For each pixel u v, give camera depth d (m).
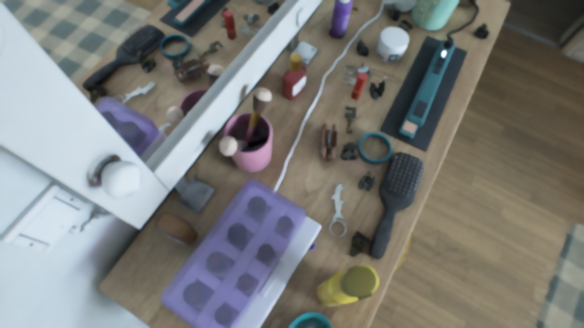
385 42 0.757
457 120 0.733
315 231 0.562
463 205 1.441
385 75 0.782
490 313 1.262
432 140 0.711
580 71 1.769
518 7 1.964
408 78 0.775
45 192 0.394
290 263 0.540
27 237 0.401
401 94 0.756
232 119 0.612
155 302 0.569
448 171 1.508
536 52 1.818
